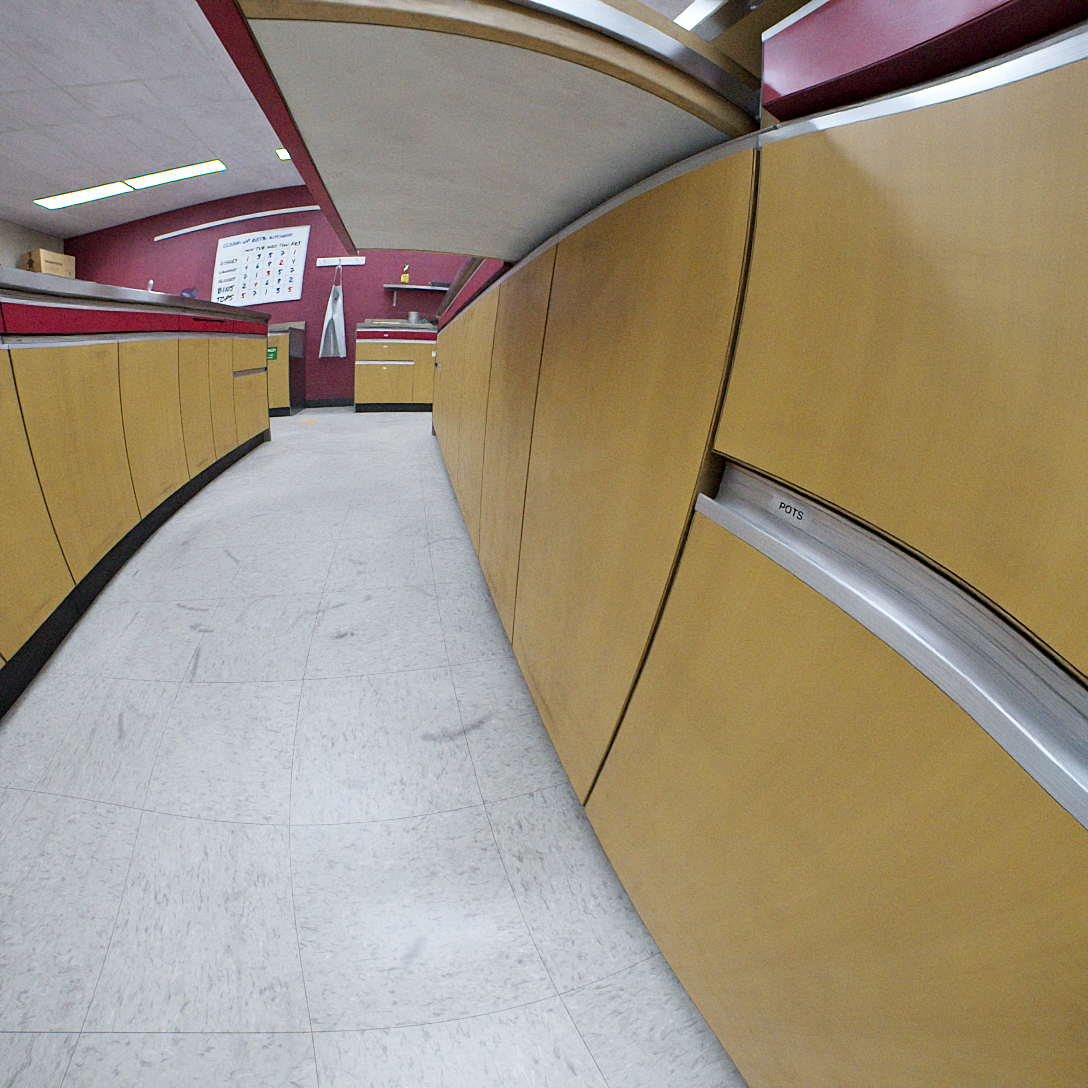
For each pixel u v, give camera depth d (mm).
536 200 303
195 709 433
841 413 121
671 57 81
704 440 198
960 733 72
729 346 171
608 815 330
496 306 640
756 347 155
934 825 70
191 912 150
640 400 251
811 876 117
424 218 352
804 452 141
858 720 116
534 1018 187
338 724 527
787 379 143
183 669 491
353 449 2039
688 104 111
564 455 381
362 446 2120
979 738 64
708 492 214
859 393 112
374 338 2976
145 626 529
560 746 448
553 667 451
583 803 390
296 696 549
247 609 706
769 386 153
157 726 358
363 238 401
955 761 71
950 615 93
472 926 296
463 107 131
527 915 322
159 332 675
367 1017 142
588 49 77
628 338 256
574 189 269
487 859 388
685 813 219
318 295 2921
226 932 156
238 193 1744
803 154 90
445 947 261
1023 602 56
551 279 383
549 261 385
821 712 134
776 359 146
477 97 121
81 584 443
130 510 676
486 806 462
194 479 1180
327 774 440
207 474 1306
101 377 430
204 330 987
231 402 1421
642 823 270
